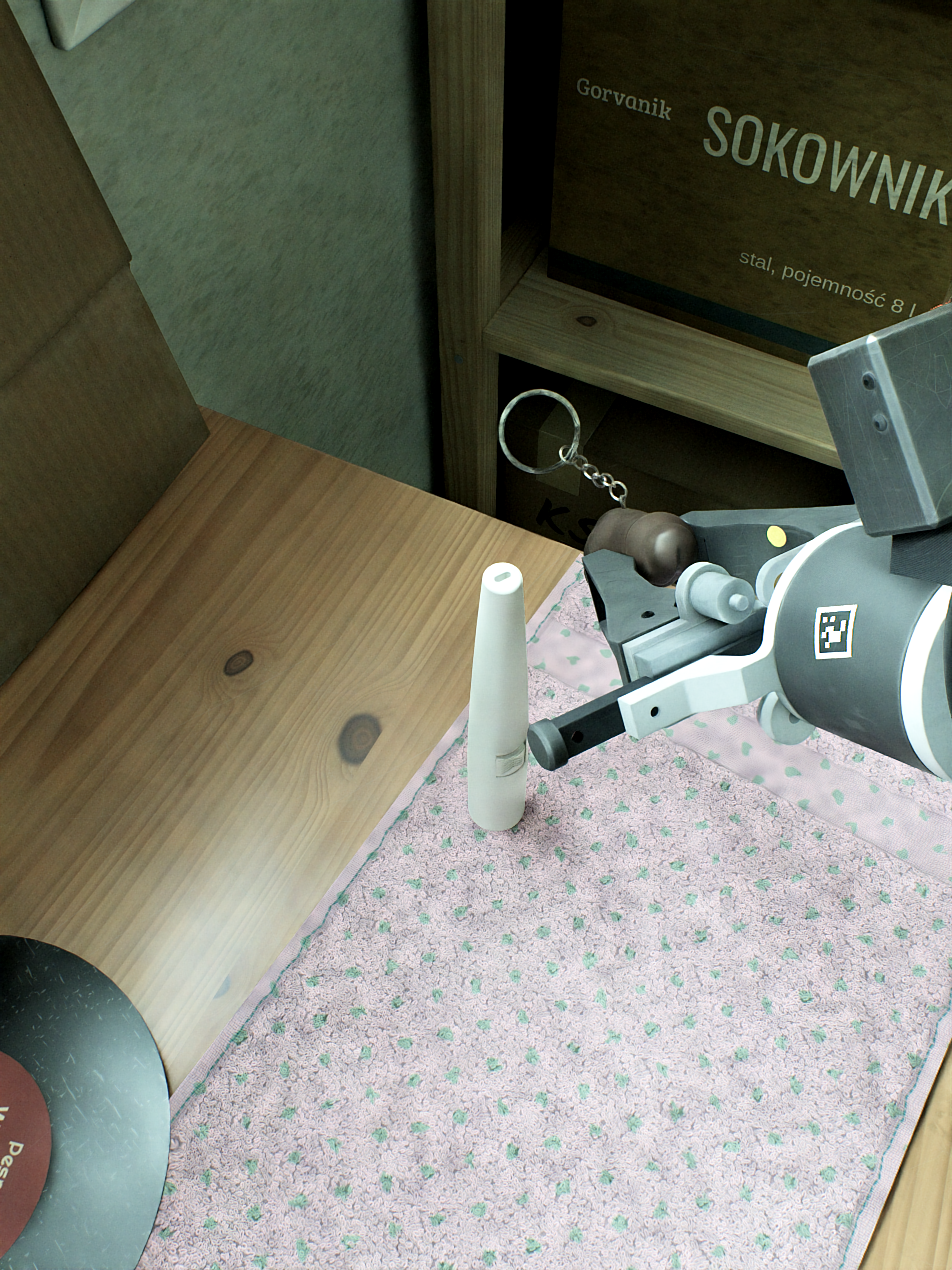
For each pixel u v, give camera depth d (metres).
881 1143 0.429
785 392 0.986
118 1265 0.406
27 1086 0.442
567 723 0.299
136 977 0.468
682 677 0.304
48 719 0.537
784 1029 0.453
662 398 0.993
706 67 0.852
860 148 0.840
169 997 0.464
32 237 0.510
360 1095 0.439
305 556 0.591
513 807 0.486
